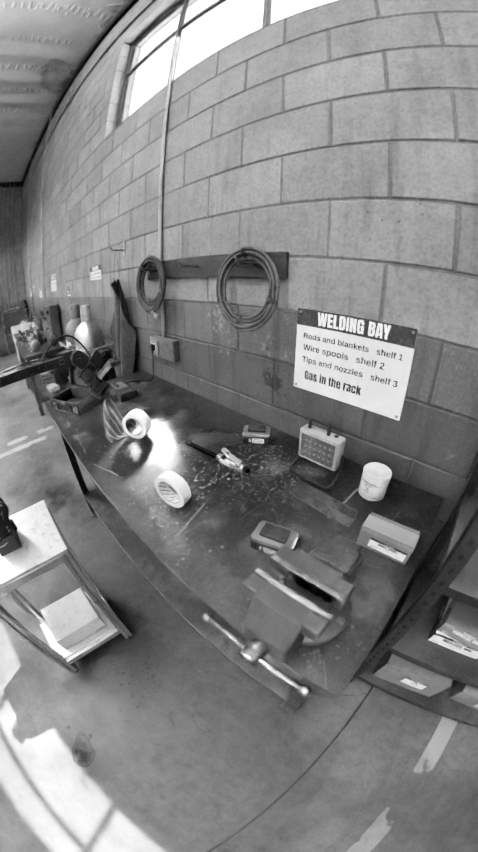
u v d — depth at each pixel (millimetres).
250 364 1249
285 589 412
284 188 856
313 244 879
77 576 794
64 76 1495
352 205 744
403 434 904
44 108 2025
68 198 2199
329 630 480
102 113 1394
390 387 880
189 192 1133
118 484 893
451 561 488
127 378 1783
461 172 507
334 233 819
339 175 724
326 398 1059
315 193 799
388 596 565
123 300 1748
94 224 1878
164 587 1212
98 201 1745
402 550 634
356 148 650
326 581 424
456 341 705
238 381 1333
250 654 370
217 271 1166
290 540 681
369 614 527
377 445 986
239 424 1295
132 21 765
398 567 639
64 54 1078
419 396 830
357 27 379
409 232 677
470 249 588
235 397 1384
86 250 2111
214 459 1056
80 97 1579
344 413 1029
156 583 1226
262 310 1014
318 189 787
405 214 661
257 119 784
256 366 1230
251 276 1064
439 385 778
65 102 1868
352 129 624
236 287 1155
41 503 902
